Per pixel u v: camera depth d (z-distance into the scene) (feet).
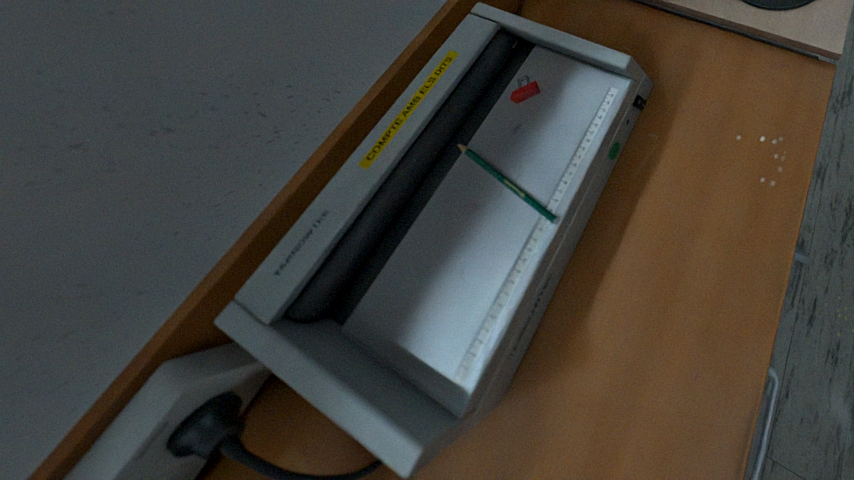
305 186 1.351
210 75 1.333
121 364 1.330
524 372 1.287
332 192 1.255
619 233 1.491
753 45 1.894
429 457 0.950
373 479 1.176
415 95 1.423
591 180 1.427
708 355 1.280
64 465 0.997
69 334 1.194
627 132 1.635
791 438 3.152
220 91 1.367
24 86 1.009
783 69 1.815
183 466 1.135
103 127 1.145
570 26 2.026
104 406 1.044
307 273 1.139
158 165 1.278
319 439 1.232
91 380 1.279
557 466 1.165
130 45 1.155
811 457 3.088
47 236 1.140
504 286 1.189
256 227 1.265
